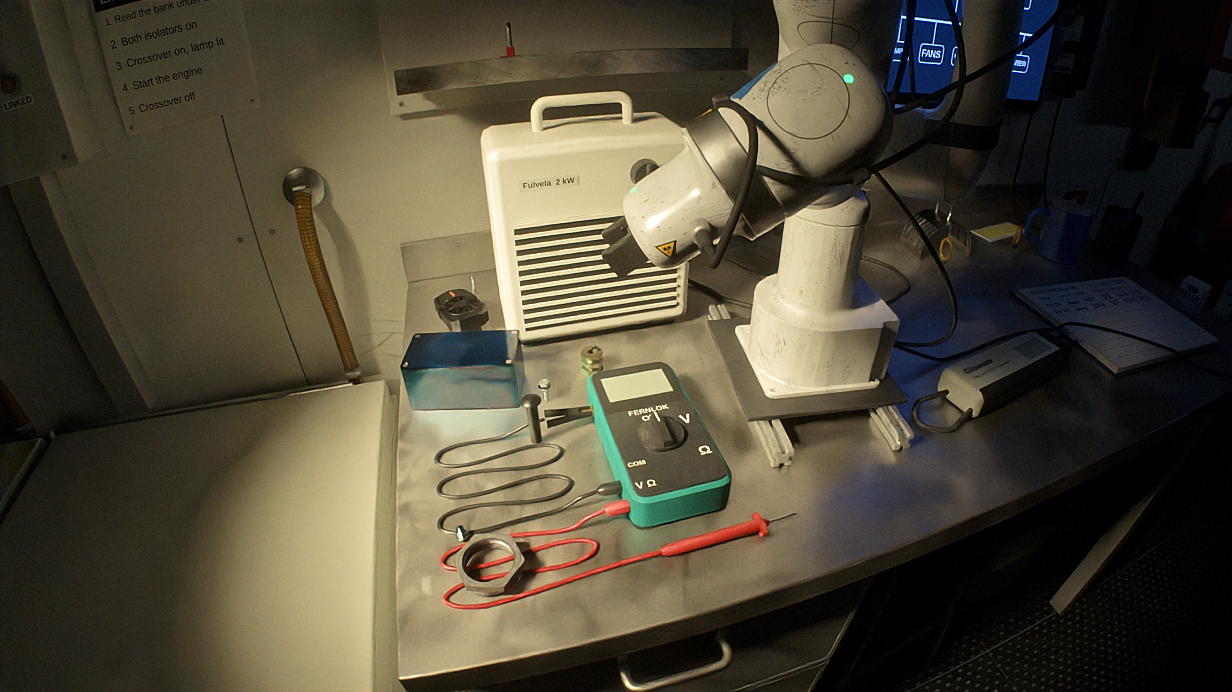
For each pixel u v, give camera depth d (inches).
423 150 30.46
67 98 21.02
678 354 27.03
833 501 19.53
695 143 11.93
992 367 23.50
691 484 18.48
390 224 32.18
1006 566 41.61
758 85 11.57
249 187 28.46
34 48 18.71
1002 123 39.96
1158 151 47.23
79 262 25.94
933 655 40.64
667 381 22.91
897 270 33.61
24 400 29.76
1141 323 28.09
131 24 21.79
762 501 19.69
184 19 22.67
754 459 21.39
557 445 21.96
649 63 27.26
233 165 27.55
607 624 15.91
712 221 12.10
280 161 28.30
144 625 19.92
